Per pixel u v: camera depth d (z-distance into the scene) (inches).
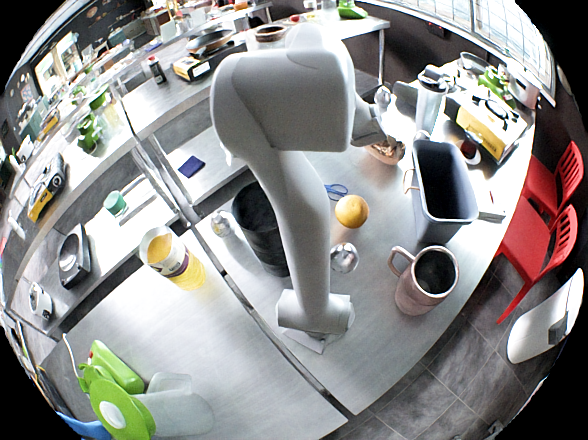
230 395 16.95
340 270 20.27
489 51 39.31
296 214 7.92
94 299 56.91
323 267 10.63
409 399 35.90
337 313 14.85
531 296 38.36
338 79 4.59
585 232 20.00
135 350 19.54
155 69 44.69
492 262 47.40
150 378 17.86
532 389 16.73
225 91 5.09
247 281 22.53
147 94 47.53
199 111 94.73
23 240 32.02
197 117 92.53
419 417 32.45
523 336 28.44
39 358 40.89
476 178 24.52
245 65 5.04
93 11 174.17
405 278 16.44
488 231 20.93
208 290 22.49
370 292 20.42
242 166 63.11
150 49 72.84
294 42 5.18
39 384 9.25
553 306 20.33
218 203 68.31
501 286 43.48
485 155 26.08
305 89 4.76
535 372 22.15
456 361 37.72
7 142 106.03
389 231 23.08
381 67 71.05
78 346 19.40
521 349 27.21
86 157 39.35
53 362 17.07
